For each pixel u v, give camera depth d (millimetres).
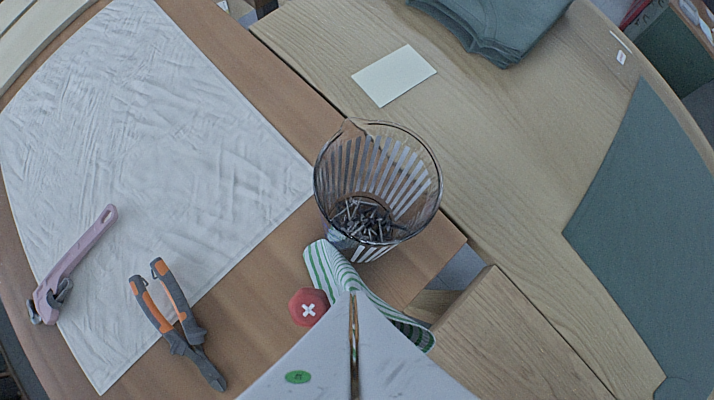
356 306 150
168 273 369
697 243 460
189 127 448
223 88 469
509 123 489
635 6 1735
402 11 537
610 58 570
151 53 482
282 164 443
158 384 347
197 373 359
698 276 440
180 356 362
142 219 406
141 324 367
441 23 530
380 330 119
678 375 380
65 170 413
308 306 213
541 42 552
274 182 435
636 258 440
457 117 483
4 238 367
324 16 521
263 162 441
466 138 475
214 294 390
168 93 462
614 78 553
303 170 442
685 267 443
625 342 403
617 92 542
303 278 406
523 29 480
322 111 469
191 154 437
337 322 128
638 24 1338
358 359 107
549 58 541
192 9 515
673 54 1072
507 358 392
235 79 476
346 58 498
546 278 426
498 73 516
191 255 400
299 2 529
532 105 504
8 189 390
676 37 999
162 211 412
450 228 436
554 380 384
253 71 481
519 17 491
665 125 533
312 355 98
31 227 380
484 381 382
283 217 424
